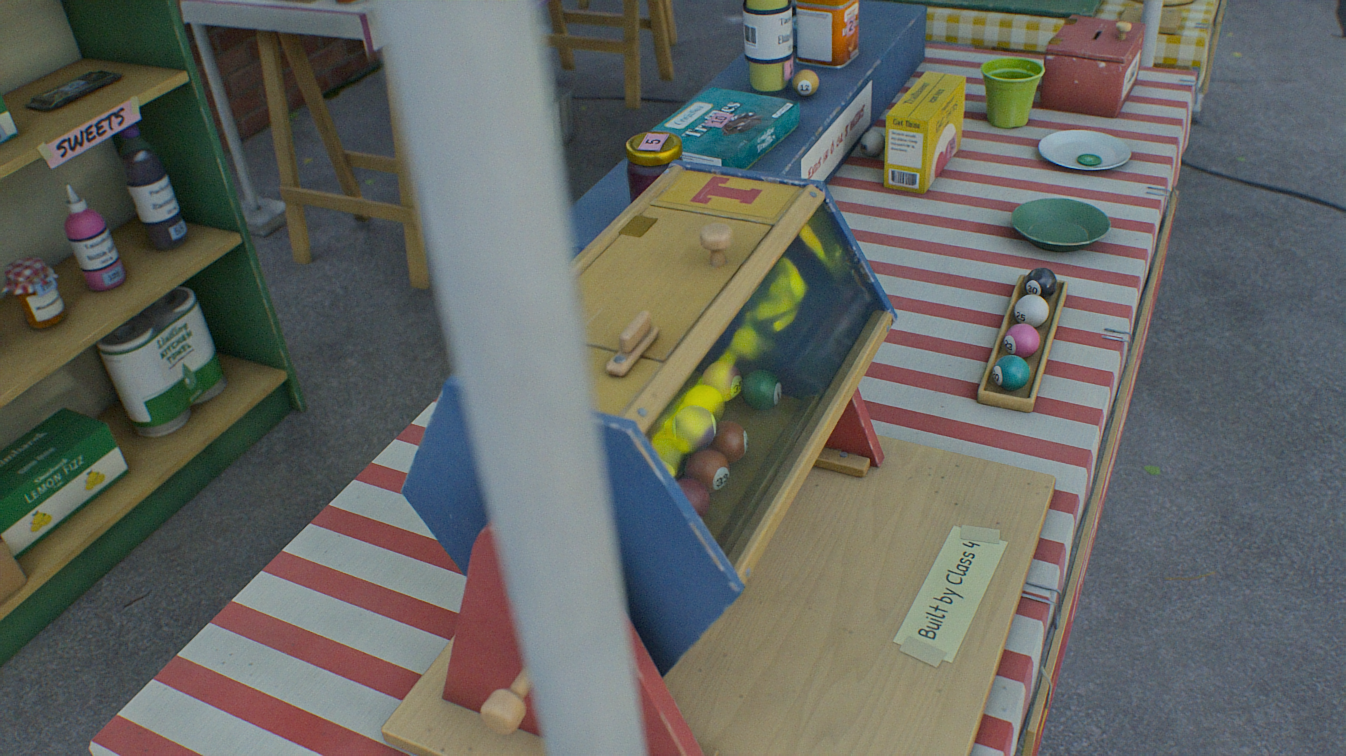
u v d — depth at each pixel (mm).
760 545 748
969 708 861
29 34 2046
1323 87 3528
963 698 869
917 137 1528
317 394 2570
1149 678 1776
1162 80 1832
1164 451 2205
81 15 2087
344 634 993
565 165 3443
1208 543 1999
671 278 819
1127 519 2063
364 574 1052
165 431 2281
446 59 213
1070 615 1079
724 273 820
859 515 1041
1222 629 1842
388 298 2888
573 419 270
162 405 2251
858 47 1769
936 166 1594
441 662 936
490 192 229
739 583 721
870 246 1467
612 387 718
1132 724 1710
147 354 2187
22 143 1824
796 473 797
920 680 886
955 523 1023
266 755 894
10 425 2179
